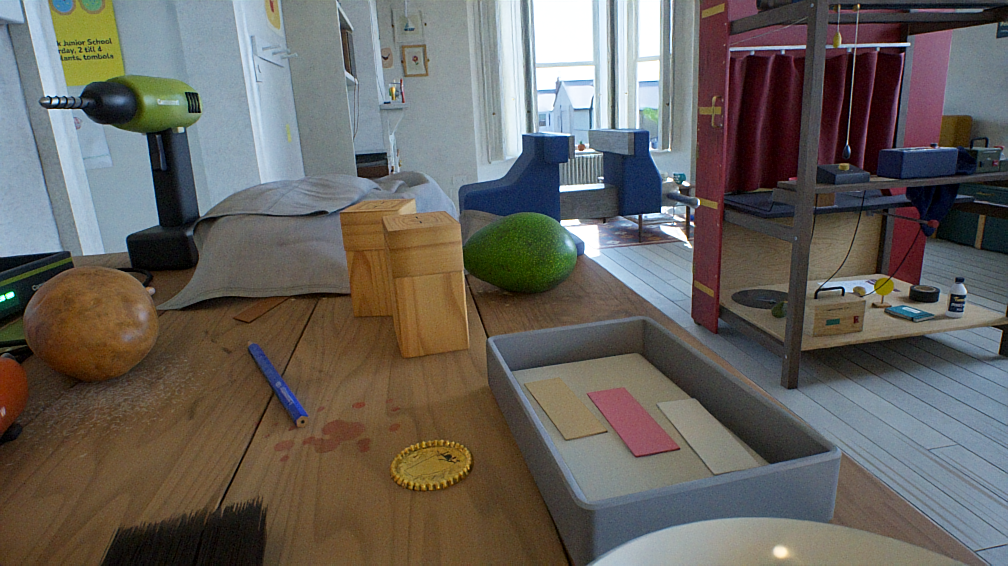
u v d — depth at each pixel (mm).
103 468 277
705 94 2569
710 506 197
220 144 1949
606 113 6897
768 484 200
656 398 291
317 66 2761
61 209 847
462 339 393
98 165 1931
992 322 2294
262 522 224
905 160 2092
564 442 257
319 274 539
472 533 222
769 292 2809
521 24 6496
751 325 2458
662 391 298
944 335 2611
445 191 6296
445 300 383
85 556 218
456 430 296
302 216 564
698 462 237
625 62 6855
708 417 268
